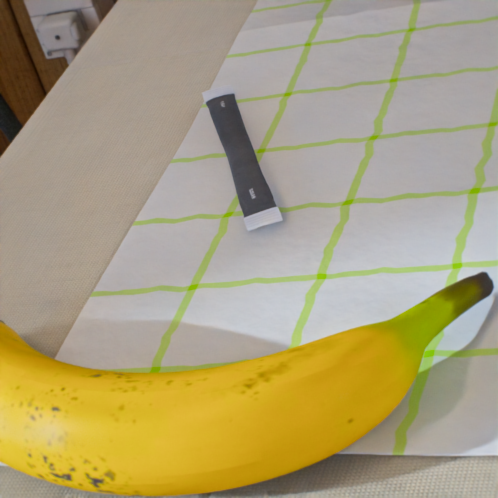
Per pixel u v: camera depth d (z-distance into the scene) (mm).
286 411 360
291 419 360
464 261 436
